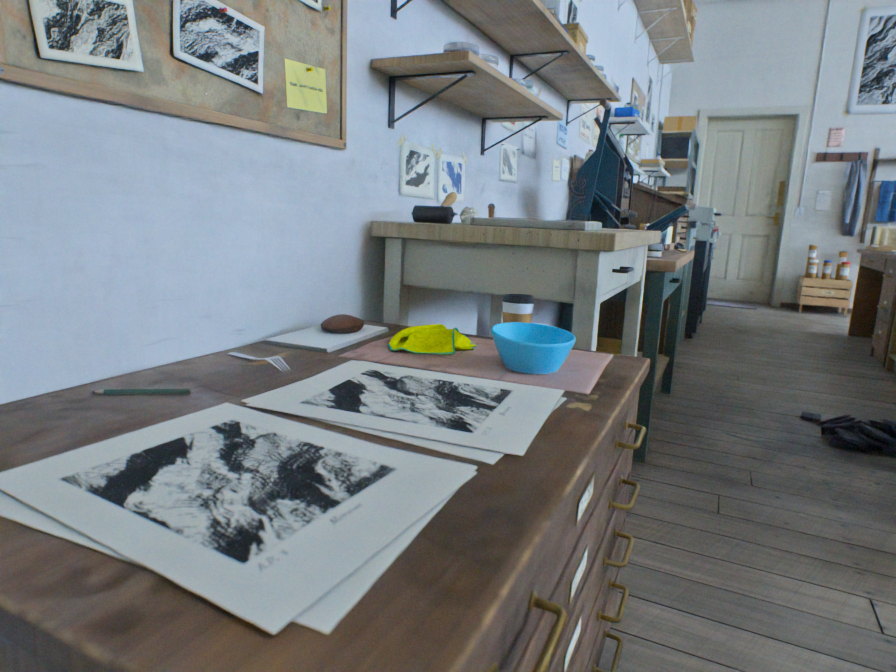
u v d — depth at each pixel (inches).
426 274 58.25
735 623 52.47
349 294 58.09
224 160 42.07
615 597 47.12
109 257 35.08
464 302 84.33
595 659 40.03
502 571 17.33
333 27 50.39
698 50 269.41
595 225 55.50
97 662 13.46
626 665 46.93
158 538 18.03
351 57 54.01
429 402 32.24
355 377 36.50
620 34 160.47
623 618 52.50
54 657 14.25
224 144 41.90
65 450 24.40
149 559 16.94
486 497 21.87
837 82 248.74
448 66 54.89
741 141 273.25
